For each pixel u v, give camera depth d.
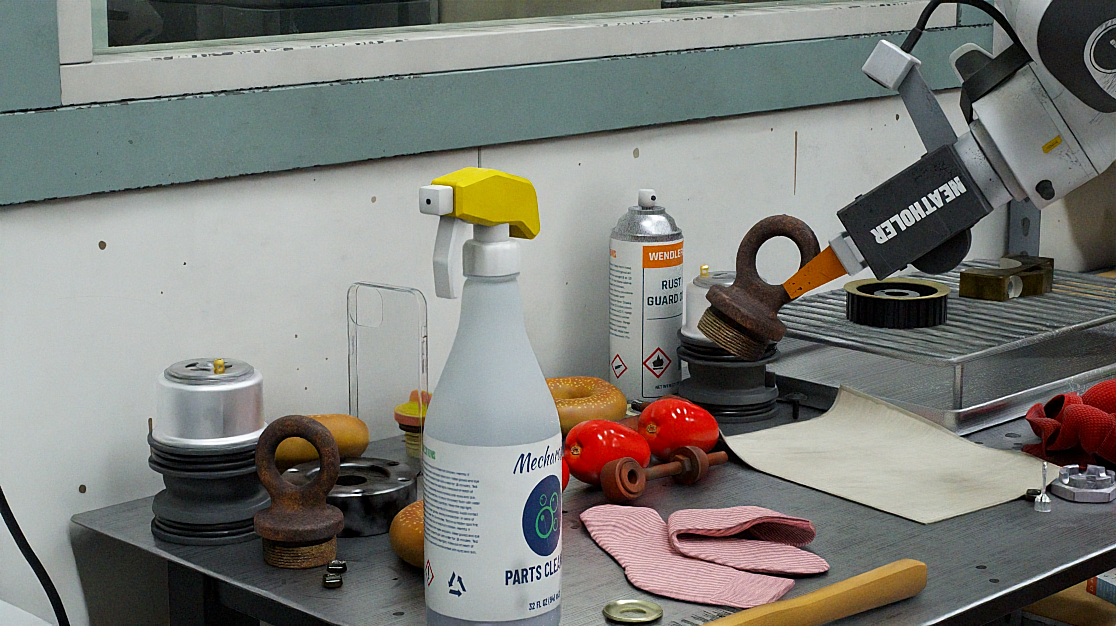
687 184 2.013
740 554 1.468
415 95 1.748
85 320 1.564
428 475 1.306
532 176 1.867
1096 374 1.922
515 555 1.294
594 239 1.934
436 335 1.814
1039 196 1.417
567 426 1.766
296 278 1.698
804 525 1.475
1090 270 2.550
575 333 1.934
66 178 1.526
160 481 1.633
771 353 1.840
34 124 1.501
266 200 1.666
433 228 1.794
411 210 1.773
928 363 1.801
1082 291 2.078
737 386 1.837
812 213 2.154
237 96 1.622
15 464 1.540
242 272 1.659
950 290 1.930
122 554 1.618
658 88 1.953
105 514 1.573
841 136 2.169
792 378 1.888
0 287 1.510
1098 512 1.578
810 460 1.712
